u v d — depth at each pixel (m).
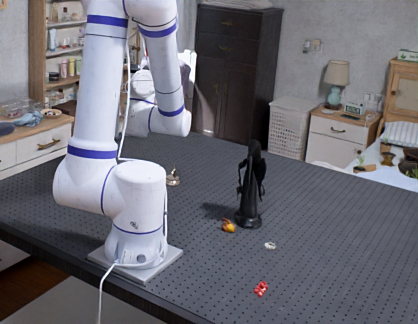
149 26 1.721
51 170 2.422
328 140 4.580
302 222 2.074
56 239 1.883
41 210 2.069
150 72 1.975
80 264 1.747
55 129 3.144
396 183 2.953
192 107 5.311
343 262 1.824
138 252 1.693
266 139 5.310
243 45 4.874
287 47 5.079
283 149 4.831
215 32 5.019
